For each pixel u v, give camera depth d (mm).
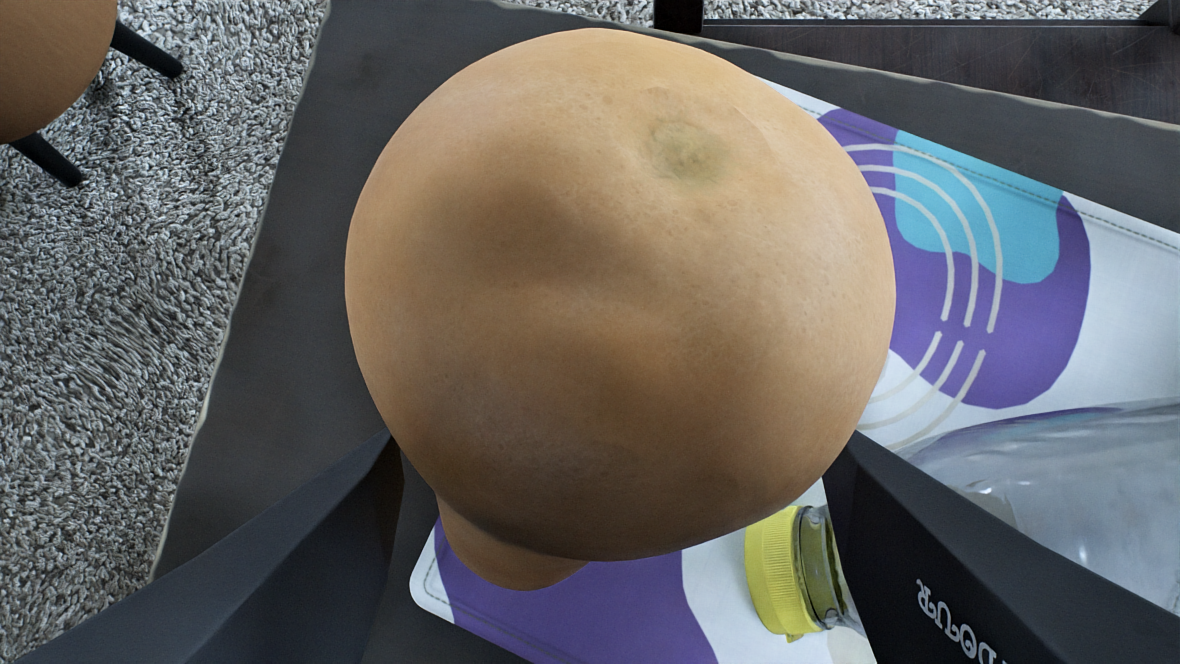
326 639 100
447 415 87
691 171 89
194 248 1326
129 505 1265
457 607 310
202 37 1386
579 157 84
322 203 344
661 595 305
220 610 81
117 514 1265
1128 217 314
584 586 308
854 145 327
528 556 131
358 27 356
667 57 96
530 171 84
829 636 298
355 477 108
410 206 88
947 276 316
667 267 82
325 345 334
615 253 82
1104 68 624
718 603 303
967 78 631
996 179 320
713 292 82
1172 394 302
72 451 1287
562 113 87
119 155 1363
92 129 1374
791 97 332
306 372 333
